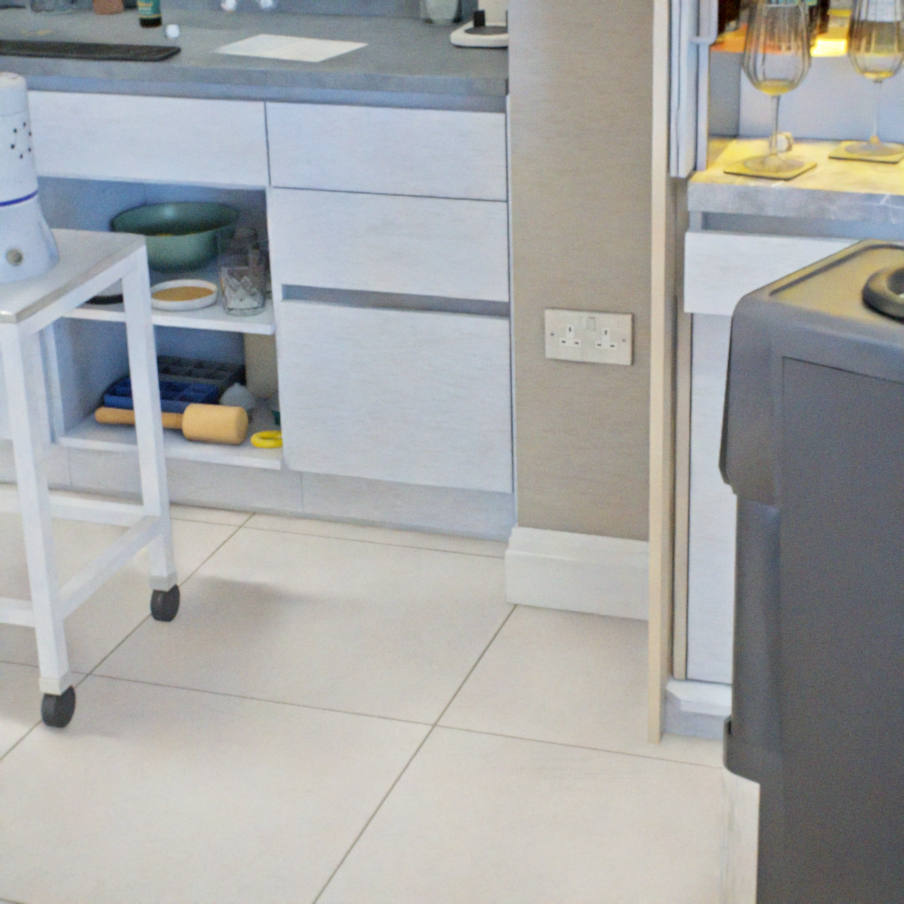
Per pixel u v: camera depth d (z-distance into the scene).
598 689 3.231
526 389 3.377
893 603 2.004
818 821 2.155
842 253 2.151
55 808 2.954
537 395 3.375
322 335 3.658
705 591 3.023
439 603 3.529
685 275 2.787
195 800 2.963
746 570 2.113
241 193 4.099
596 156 3.186
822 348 1.965
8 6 4.028
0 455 4.065
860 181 2.711
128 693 3.266
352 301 3.666
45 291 2.988
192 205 4.132
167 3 4.033
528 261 3.290
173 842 2.863
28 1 4.133
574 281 3.277
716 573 3.006
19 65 3.627
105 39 3.764
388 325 3.607
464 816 2.902
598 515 3.421
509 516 3.735
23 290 2.996
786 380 2.005
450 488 3.753
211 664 3.348
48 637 3.099
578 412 3.362
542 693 3.225
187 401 4.022
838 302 2.017
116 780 3.021
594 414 3.353
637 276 3.238
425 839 2.850
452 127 3.427
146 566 3.704
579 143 3.187
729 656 3.051
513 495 3.715
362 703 3.213
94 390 4.048
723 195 2.727
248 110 3.540
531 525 3.470
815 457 2.010
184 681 3.297
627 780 2.978
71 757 3.086
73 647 3.419
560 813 2.902
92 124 3.652
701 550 3.000
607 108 3.151
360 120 3.478
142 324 3.275
